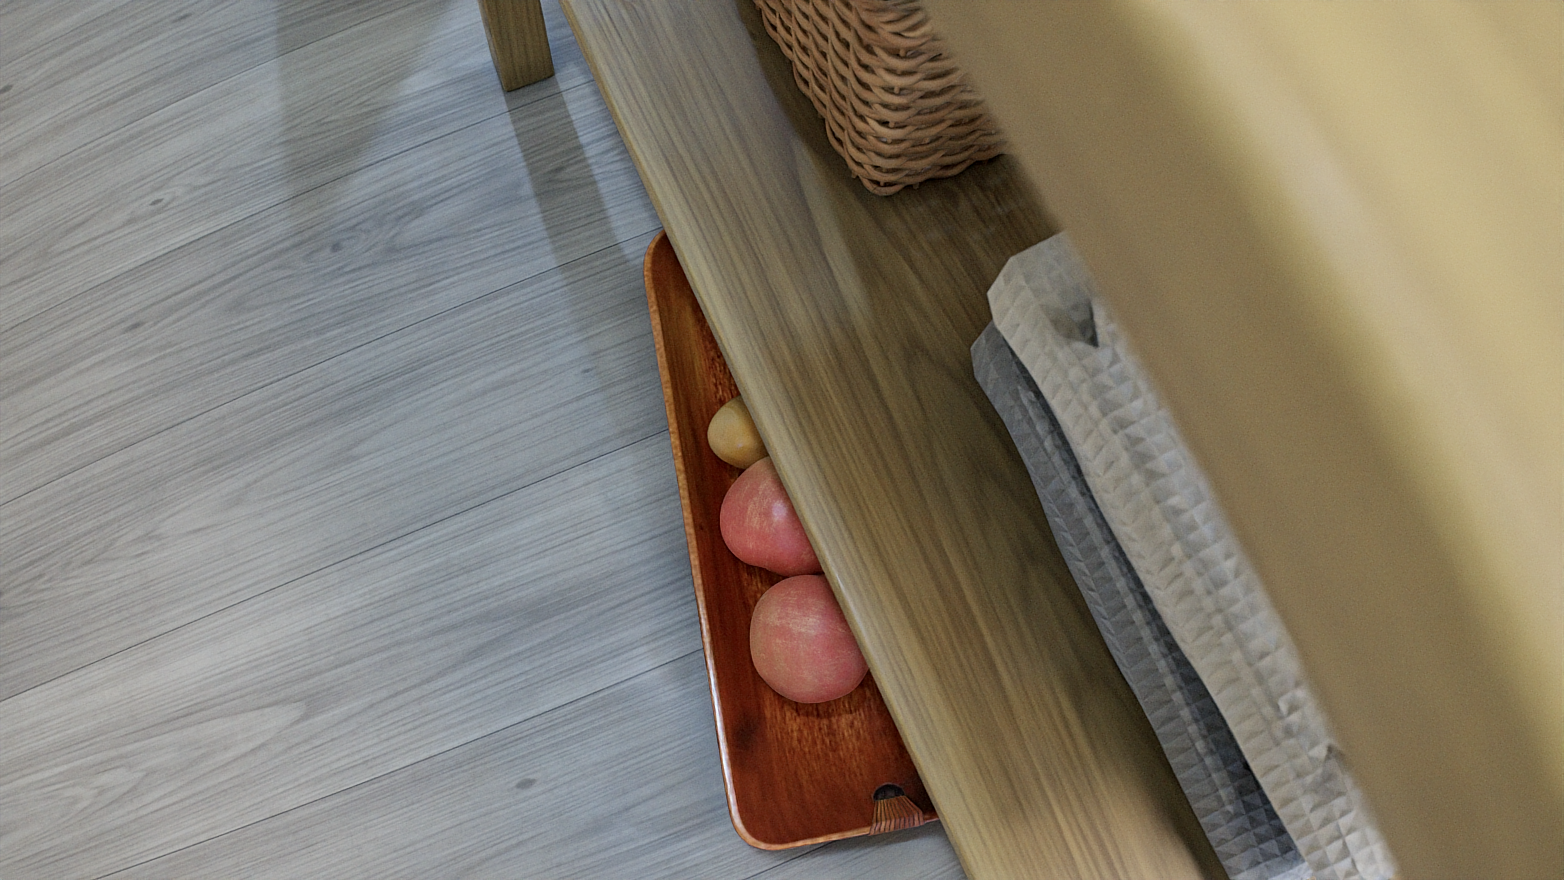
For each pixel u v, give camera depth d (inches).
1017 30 3.47
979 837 22.41
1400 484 2.53
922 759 22.95
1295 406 2.85
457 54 40.80
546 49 39.06
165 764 32.13
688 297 36.48
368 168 39.12
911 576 24.21
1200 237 2.99
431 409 36.16
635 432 36.03
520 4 36.60
